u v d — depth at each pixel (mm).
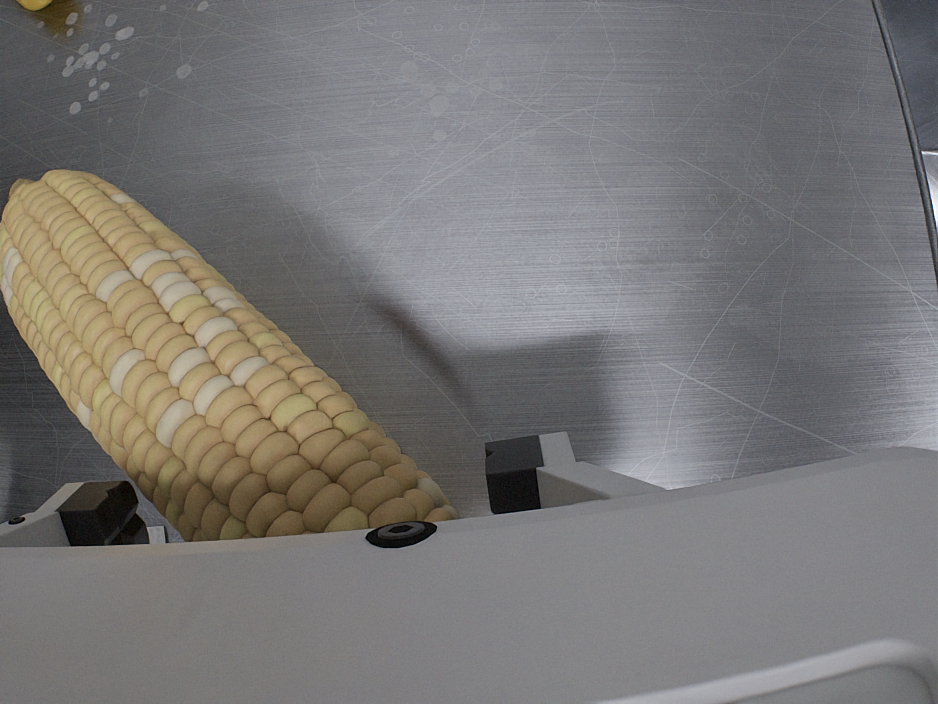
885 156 266
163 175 269
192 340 139
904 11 369
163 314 141
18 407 253
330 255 262
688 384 251
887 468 83
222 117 273
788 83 272
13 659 64
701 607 65
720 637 61
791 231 261
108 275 147
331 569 80
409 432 250
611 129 269
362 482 125
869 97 271
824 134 268
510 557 79
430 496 133
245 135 272
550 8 280
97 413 140
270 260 262
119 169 271
